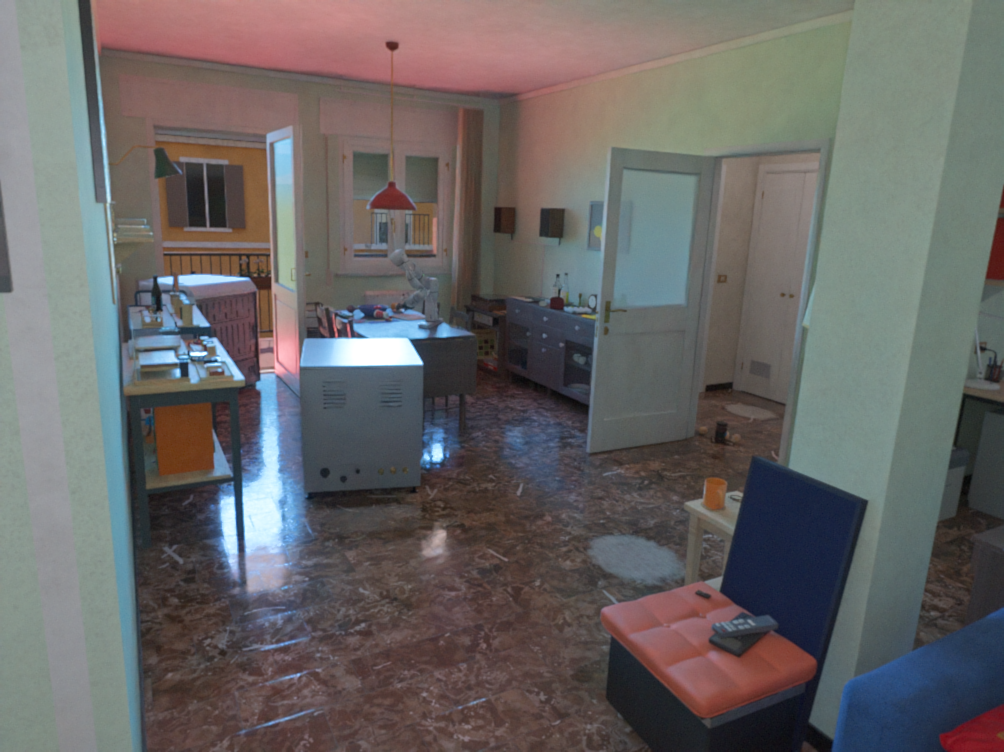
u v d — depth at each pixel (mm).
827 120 3962
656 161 4510
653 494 4135
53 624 1253
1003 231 3822
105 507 1253
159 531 3432
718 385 6731
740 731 1898
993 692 1741
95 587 1274
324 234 6686
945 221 1774
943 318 1867
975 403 4333
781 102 4224
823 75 3963
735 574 2308
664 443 5083
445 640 2652
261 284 8041
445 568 3185
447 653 2575
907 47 1776
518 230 7127
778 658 1969
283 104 6252
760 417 5862
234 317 5858
